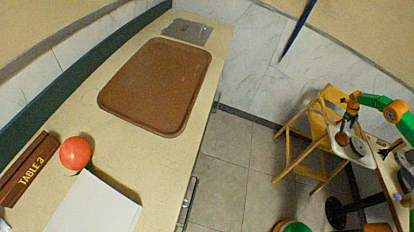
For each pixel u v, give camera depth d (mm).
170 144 414
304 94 1355
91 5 427
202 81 551
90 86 469
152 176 350
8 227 187
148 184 336
